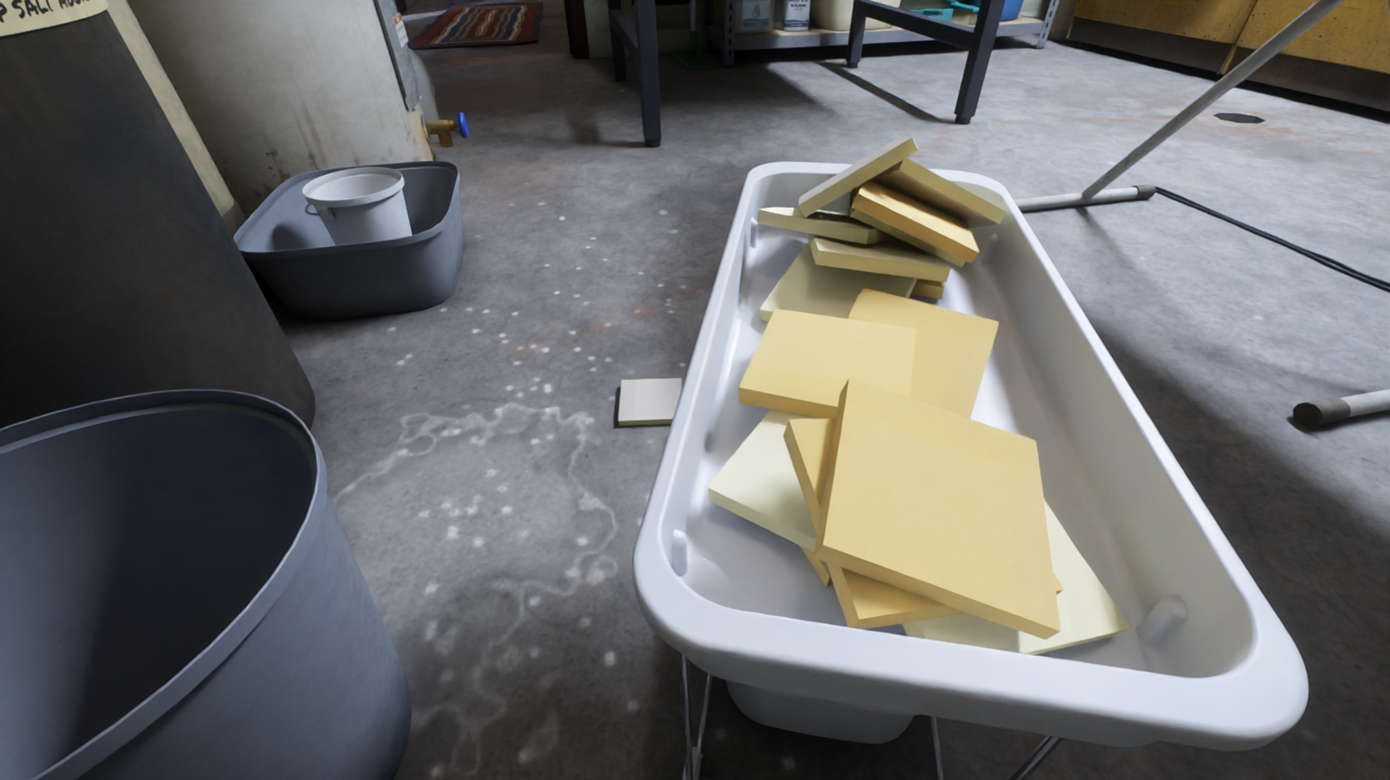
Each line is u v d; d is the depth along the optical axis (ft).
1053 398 0.981
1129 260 3.351
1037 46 8.176
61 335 1.441
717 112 5.837
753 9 7.362
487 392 2.496
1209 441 2.223
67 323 1.445
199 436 1.266
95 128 1.463
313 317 2.904
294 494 1.334
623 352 2.707
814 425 0.738
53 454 1.184
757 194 1.454
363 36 3.490
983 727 1.460
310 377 2.590
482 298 3.097
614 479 2.111
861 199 1.116
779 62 7.695
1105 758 1.406
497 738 1.453
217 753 0.884
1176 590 0.649
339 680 1.106
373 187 3.240
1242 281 3.150
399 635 1.663
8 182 1.306
